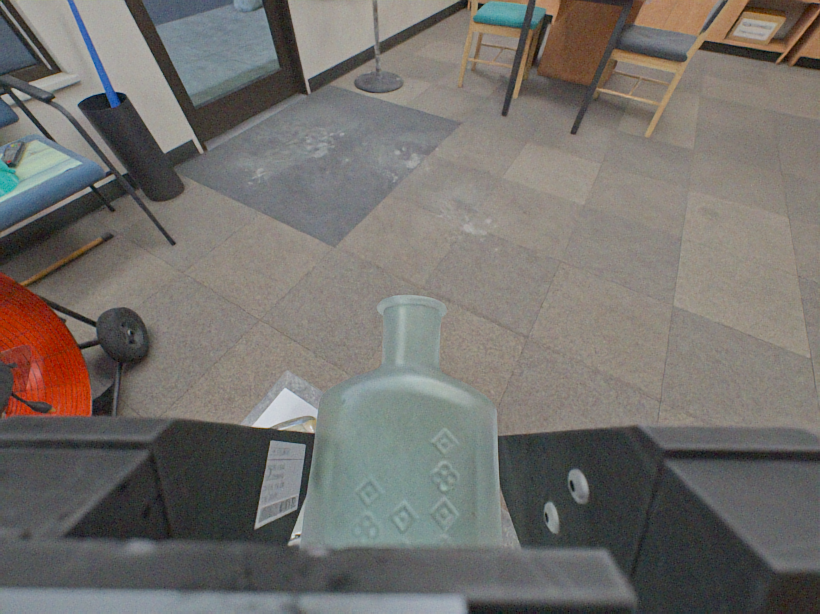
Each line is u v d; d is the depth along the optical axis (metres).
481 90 2.685
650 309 1.401
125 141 1.521
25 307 0.953
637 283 1.486
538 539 0.083
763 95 2.690
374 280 1.479
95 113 1.407
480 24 2.354
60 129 1.491
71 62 1.432
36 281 1.453
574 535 0.066
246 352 1.259
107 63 1.532
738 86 2.792
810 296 1.453
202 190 1.855
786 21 3.128
